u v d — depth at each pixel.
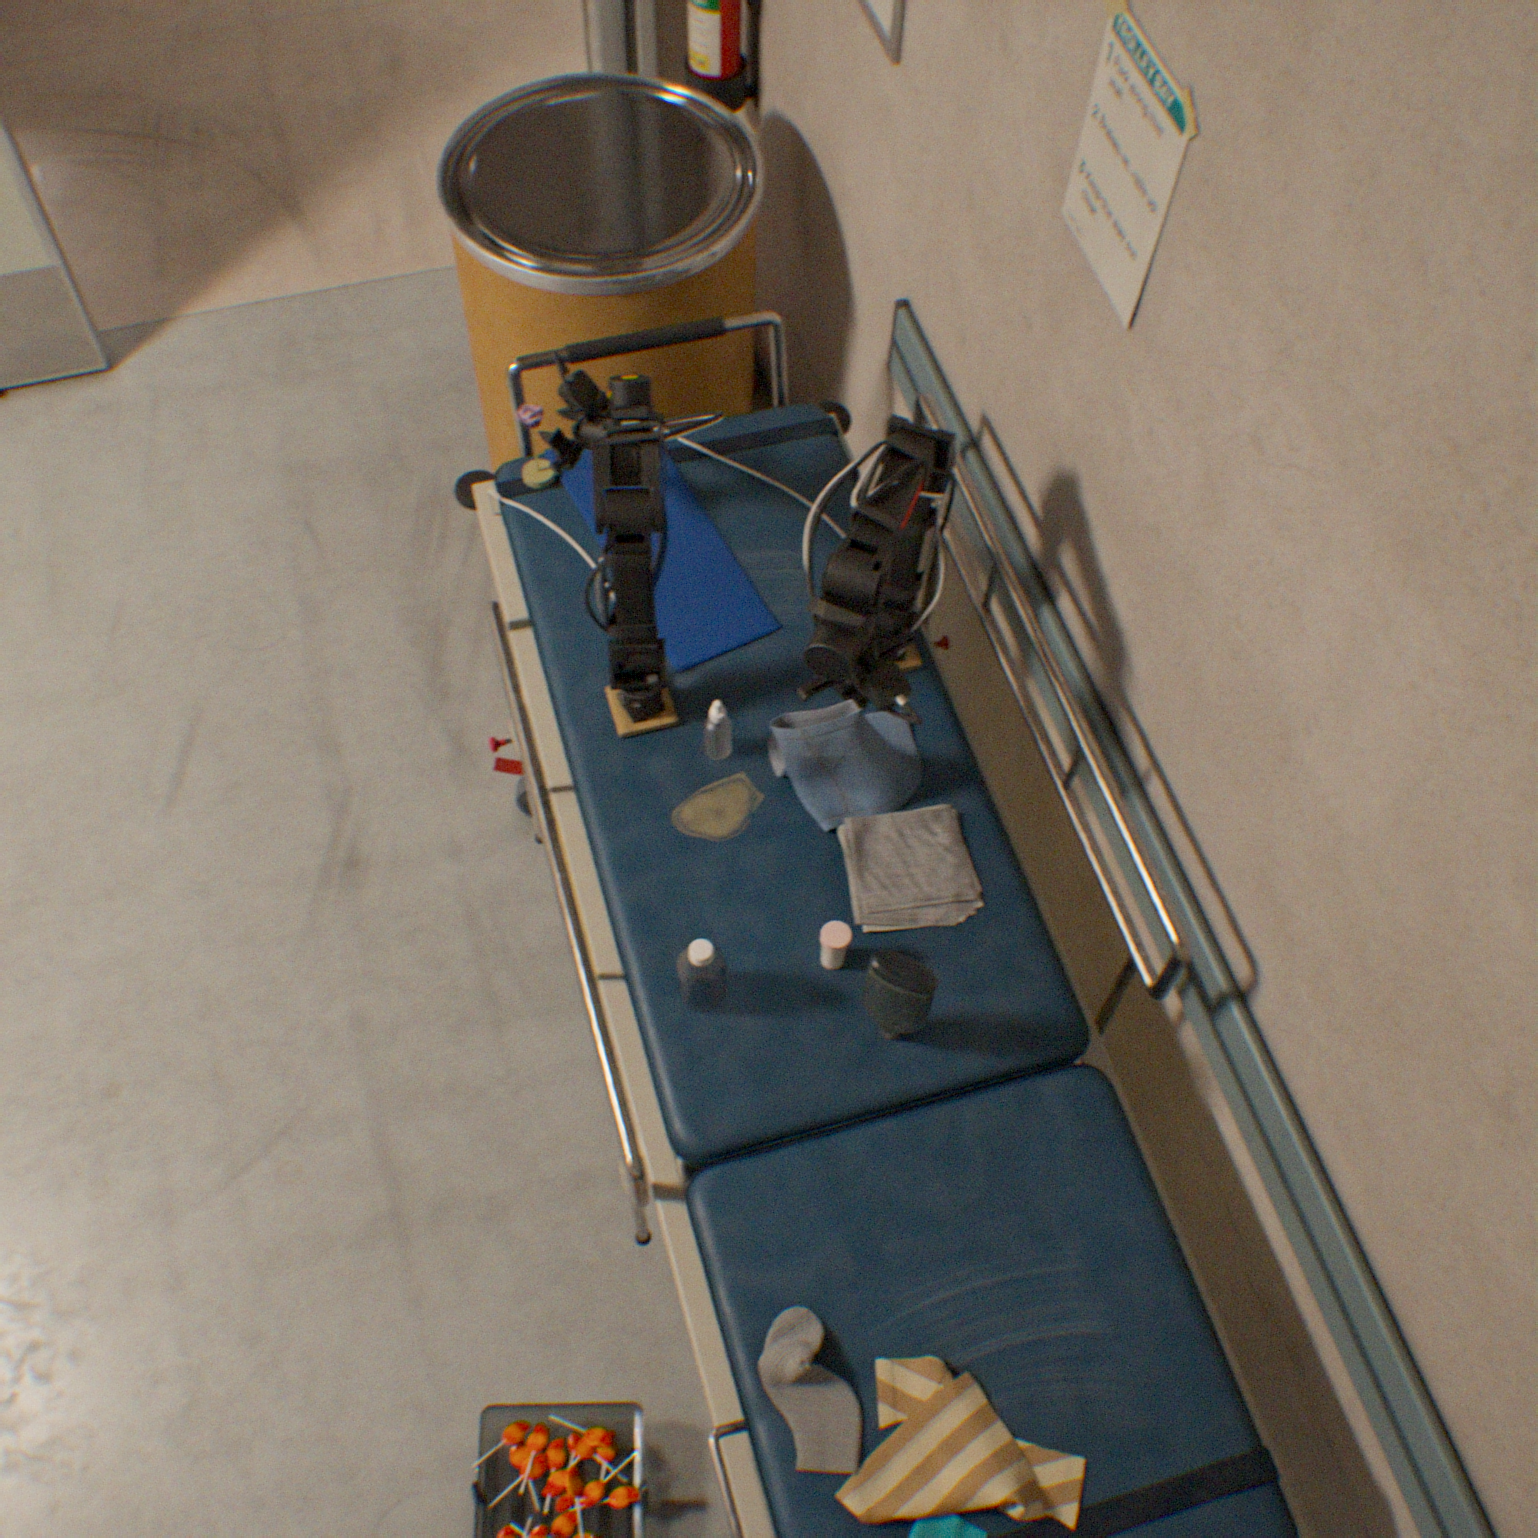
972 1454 1.749
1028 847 2.620
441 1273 2.617
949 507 2.099
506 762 2.942
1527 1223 1.439
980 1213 1.913
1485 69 1.145
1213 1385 1.813
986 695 2.652
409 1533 2.404
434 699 3.223
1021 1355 1.825
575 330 2.690
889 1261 1.879
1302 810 1.685
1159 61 1.601
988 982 2.075
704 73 3.079
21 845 3.019
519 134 2.780
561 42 4.413
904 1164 1.943
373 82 4.297
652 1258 2.641
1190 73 1.552
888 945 2.100
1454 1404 1.644
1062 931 2.549
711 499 2.502
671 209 2.682
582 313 2.656
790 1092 1.989
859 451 3.067
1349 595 1.499
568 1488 2.363
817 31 2.697
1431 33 1.192
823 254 2.989
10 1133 2.719
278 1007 2.859
